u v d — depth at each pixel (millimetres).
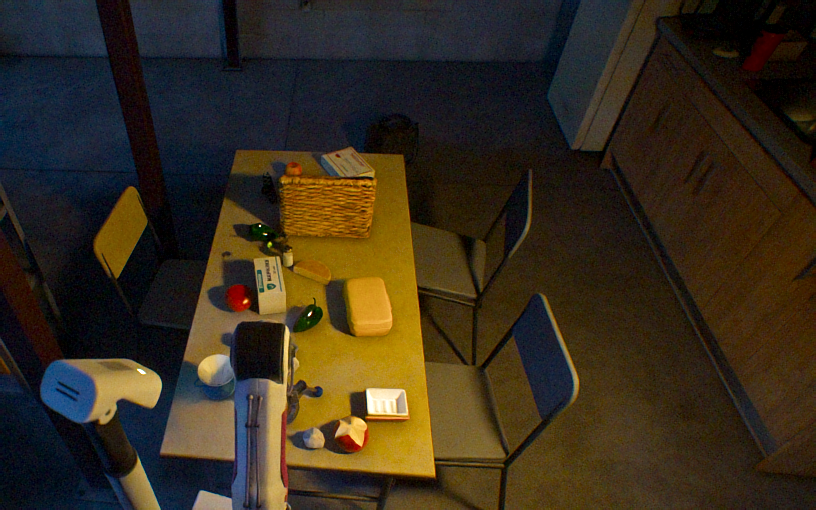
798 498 2175
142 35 4842
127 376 698
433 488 2245
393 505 2205
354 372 1733
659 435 2365
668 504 2171
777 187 2214
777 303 2181
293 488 2267
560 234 3228
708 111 2632
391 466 1522
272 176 2435
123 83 2311
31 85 4702
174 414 1655
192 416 1649
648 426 2395
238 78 4649
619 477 2248
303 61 4818
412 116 4151
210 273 2046
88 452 2049
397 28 4576
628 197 3395
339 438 1528
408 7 4451
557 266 3055
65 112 4375
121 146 4015
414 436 1580
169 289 2397
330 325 1862
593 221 3294
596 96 3445
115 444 751
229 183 2412
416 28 4561
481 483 2252
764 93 2515
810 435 2037
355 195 2002
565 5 4323
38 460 2389
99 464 2125
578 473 2265
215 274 2042
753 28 2722
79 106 4430
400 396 1628
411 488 2249
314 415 1637
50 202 3602
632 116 3280
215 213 3464
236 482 1014
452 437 1879
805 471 2210
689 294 2788
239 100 4400
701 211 2637
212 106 4352
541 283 2975
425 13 4472
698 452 2309
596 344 2694
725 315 2447
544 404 1679
